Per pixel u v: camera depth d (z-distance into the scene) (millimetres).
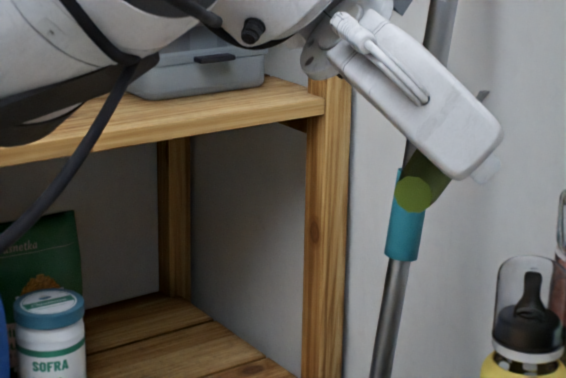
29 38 443
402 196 552
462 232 1038
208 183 1440
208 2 445
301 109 1104
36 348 1086
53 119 506
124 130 988
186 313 1436
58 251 1244
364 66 504
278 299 1334
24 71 458
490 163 583
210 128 1043
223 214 1418
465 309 1050
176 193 1450
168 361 1303
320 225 1157
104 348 1333
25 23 438
